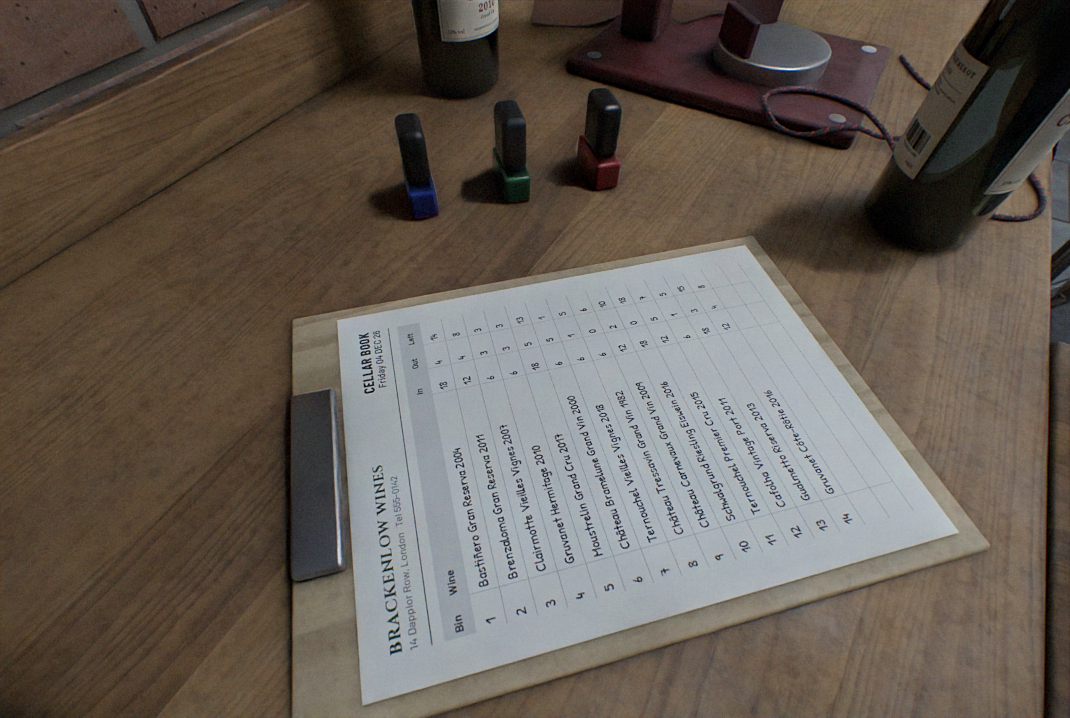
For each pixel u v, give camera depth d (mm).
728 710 214
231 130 442
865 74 496
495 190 415
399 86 511
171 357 319
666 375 305
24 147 331
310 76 486
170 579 244
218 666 223
